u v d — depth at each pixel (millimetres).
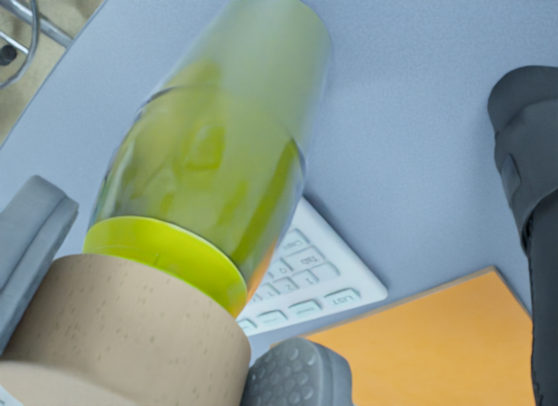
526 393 422
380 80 228
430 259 318
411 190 277
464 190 267
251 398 112
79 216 373
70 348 82
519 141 171
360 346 415
